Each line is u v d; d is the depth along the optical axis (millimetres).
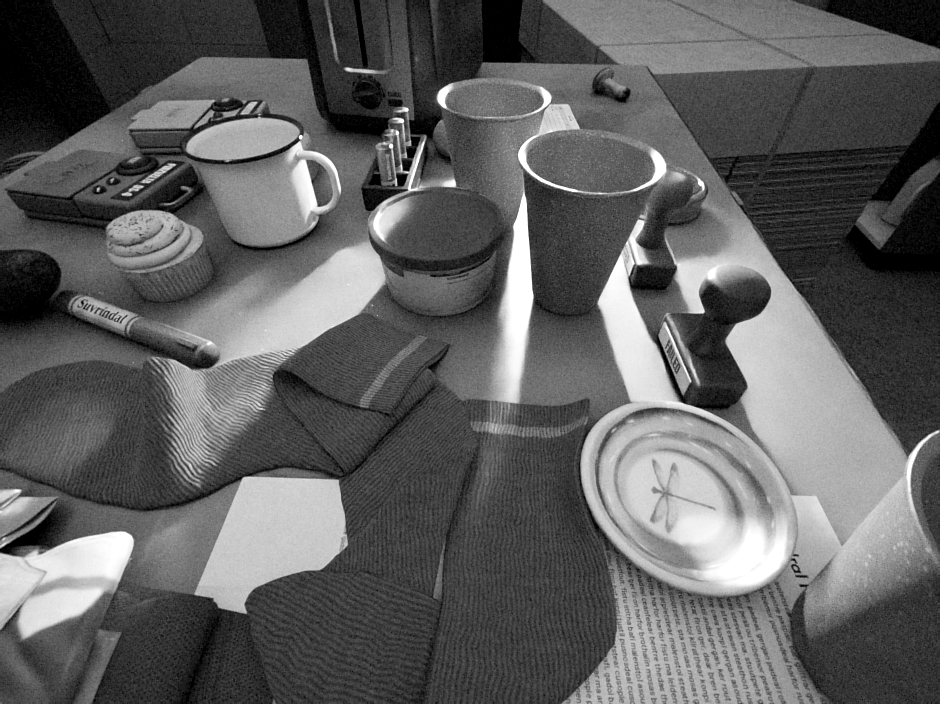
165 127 487
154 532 220
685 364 266
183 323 320
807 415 267
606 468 230
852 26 1025
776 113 874
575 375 288
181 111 518
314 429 250
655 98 632
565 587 196
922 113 916
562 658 175
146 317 324
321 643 171
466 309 327
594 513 202
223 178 333
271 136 388
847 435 257
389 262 302
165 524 222
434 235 302
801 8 1155
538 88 350
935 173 1628
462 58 576
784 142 918
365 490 230
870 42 931
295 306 333
